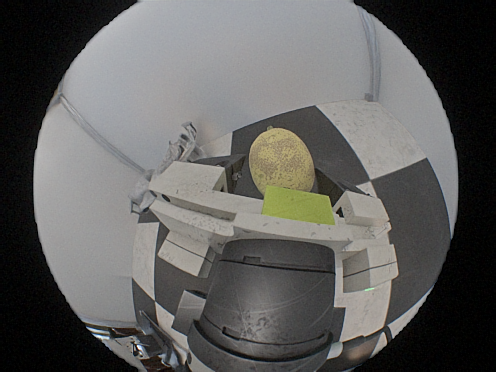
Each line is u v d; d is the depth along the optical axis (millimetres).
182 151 316
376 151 163
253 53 190
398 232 84
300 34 119
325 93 268
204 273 59
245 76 252
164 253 55
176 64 188
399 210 97
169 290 219
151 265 293
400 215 92
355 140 201
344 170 191
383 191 131
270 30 124
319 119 277
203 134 427
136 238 423
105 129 275
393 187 119
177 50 150
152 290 238
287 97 305
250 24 110
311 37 118
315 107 307
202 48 164
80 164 190
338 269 124
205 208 54
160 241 324
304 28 97
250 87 283
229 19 94
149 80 201
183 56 172
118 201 400
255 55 195
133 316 173
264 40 153
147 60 140
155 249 319
